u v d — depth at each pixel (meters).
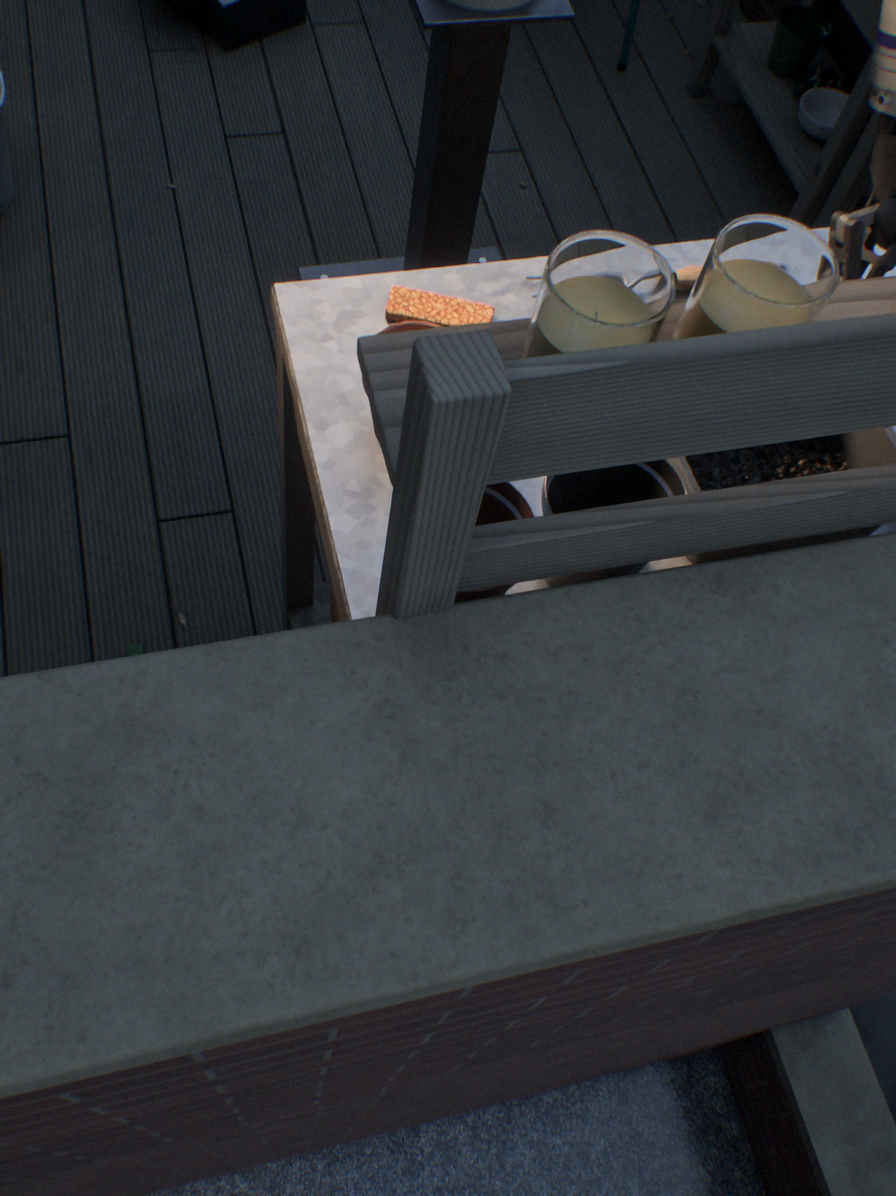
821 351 0.625
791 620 0.780
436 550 0.674
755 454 1.132
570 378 0.590
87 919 0.630
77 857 0.646
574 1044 1.956
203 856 0.654
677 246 1.282
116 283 2.333
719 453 1.128
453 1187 3.932
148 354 2.246
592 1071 3.414
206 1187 3.853
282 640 0.731
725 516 0.767
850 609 0.790
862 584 0.802
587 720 0.724
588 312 0.675
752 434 0.688
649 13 3.022
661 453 0.682
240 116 2.638
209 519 2.063
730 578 0.793
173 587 1.982
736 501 0.765
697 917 0.667
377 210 2.526
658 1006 1.614
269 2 2.718
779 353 0.617
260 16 2.733
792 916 1.004
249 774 0.682
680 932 0.681
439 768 0.697
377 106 2.708
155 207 2.457
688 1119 4.124
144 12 2.801
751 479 1.115
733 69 2.636
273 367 2.263
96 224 2.412
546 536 0.735
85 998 0.609
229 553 2.030
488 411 0.558
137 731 0.689
